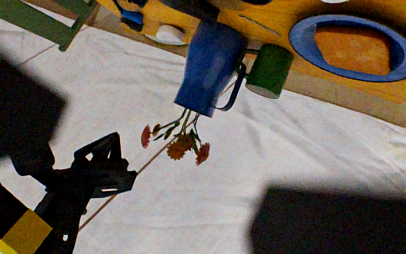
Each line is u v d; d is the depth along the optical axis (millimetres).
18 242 184
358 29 263
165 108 986
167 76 1170
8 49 1057
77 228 243
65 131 778
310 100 1091
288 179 659
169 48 1425
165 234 544
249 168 705
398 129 873
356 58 316
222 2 365
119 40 1415
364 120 935
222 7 383
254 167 707
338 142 798
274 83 444
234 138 839
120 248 520
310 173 674
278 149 772
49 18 675
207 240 525
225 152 777
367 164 695
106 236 550
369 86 425
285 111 996
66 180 257
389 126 890
